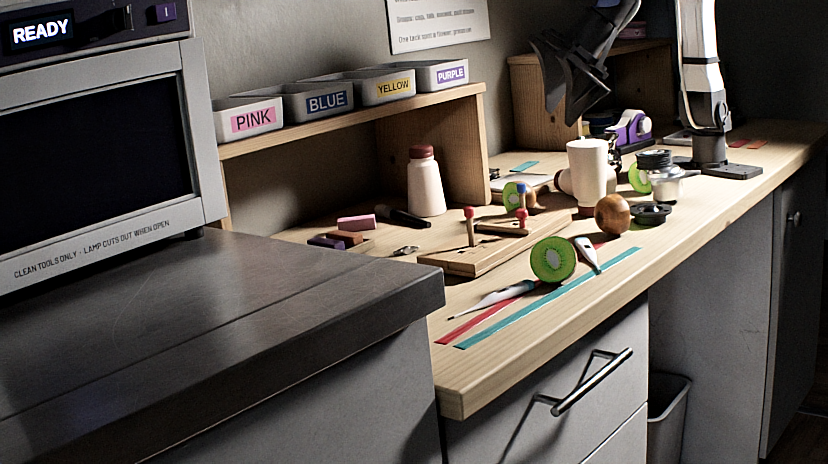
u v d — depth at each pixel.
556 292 0.943
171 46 0.785
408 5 1.495
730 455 1.754
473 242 1.073
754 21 2.966
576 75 1.126
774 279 1.584
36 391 0.522
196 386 0.519
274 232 1.328
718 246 1.650
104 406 0.494
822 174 1.794
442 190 1.334
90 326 0.639
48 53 0.683
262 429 0.592
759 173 1.366
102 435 0.467
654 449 1.618
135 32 0.750
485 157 1.332
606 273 0.985
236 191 1.262
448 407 0.747
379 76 1.137
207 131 0.832
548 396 0.877
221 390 0.534
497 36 1.717
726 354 1.701
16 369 0.561
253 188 1.286
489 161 1.689
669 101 2.031
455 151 1.358
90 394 0.513
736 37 3.038
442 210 1.328
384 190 1.491
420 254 1.136
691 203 1.239
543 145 1.747
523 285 0.950
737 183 1.328
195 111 0.817
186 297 0.687
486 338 0.841
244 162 1.267
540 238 1.126
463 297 0.961
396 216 1.309
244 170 1.269
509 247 1.065
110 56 0.734
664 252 1.036
